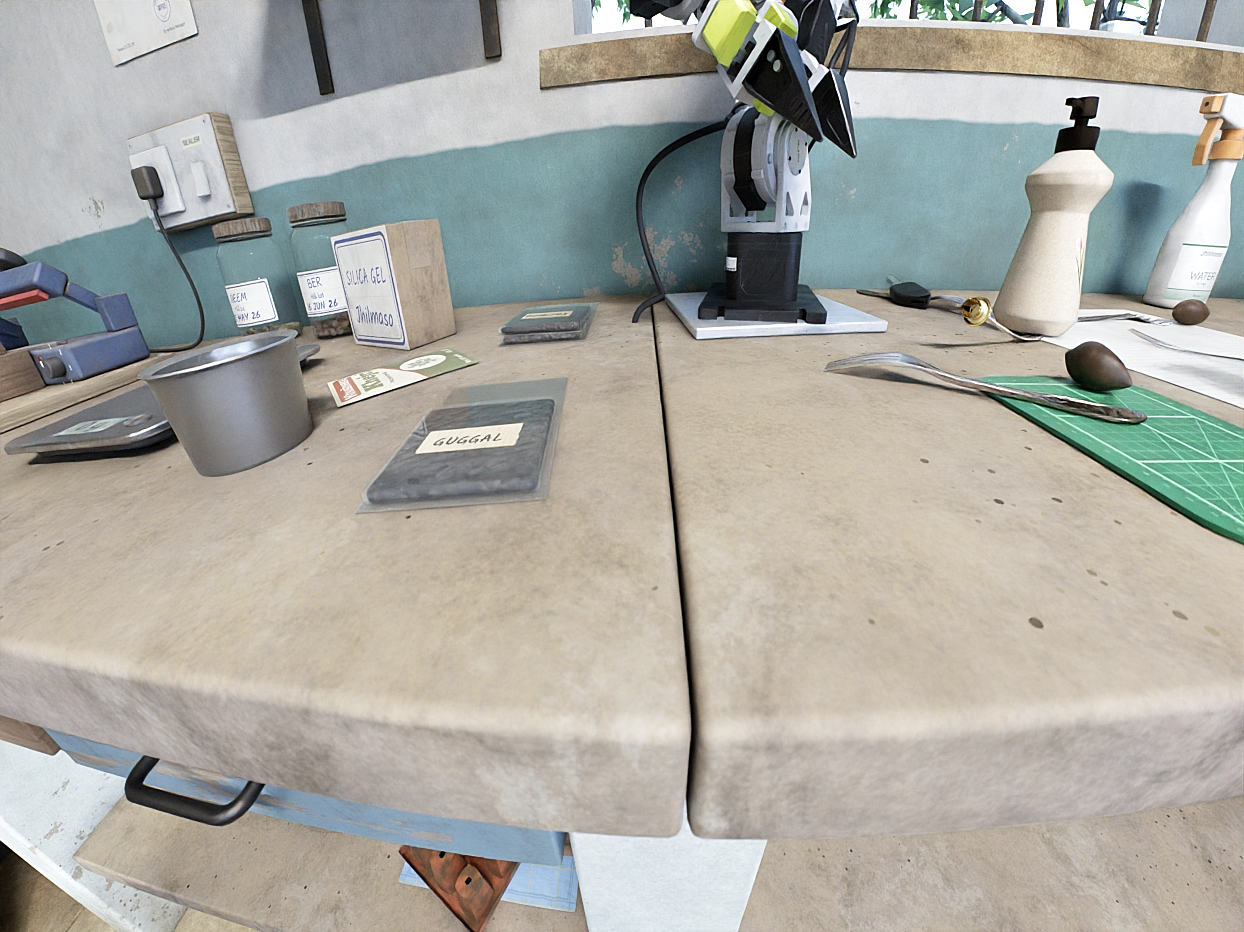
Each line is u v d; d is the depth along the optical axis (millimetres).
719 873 226
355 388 325
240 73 546
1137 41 429
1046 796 96
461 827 219
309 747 113
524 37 515
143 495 208
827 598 121
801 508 160
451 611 128
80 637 122
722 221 437
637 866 228
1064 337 344
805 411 235
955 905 447
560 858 227
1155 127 465
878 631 110
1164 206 500
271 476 215
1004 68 466
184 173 571
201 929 661
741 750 94
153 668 112
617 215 599
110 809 579
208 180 574
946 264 576
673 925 266
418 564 148
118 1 506
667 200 584
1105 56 441
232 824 573
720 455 199
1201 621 95
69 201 637
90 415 293
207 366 194
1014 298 352
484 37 512
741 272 421
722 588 129
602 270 632
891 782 96
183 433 206
